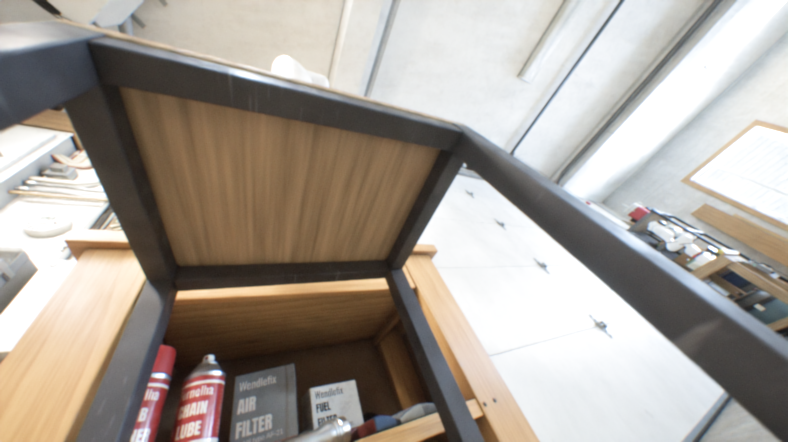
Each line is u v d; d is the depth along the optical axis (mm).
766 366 126
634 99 3235
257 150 315
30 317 634
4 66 128
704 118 4192
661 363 1485
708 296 152
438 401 377
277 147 320
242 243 415
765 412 125
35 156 1022
